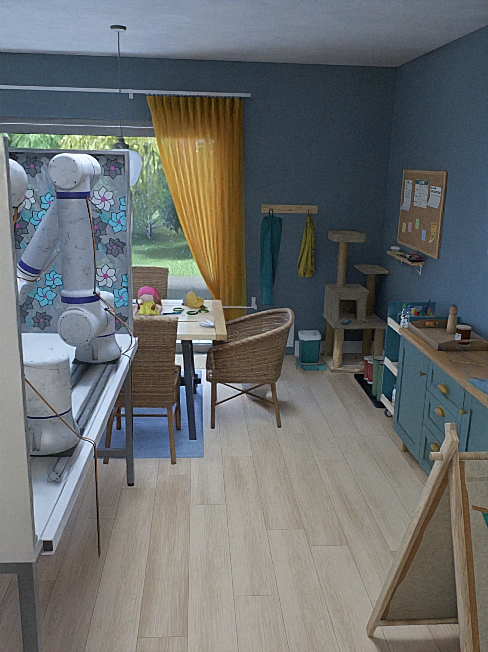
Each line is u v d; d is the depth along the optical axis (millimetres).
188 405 4033
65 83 5172
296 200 5562
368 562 2872
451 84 4183
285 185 5521
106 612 2515
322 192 5561
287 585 2702
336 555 2918
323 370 5516
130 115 5274
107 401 2395
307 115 5381
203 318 4229
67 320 2474
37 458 1923
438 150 4402
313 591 2669
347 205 5608
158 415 3944
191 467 3718
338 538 3050
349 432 4258
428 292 4580
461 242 4013
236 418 4443
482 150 3724
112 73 5178
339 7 3348
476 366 3164
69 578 2712
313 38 4198
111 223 3152
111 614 2504
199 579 2727
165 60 5183
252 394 4423
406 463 3836
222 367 4146
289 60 5128
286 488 3506
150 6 3431
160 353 3568
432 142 4515
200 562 2842
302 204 5575
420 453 3524
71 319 2472
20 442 1395
